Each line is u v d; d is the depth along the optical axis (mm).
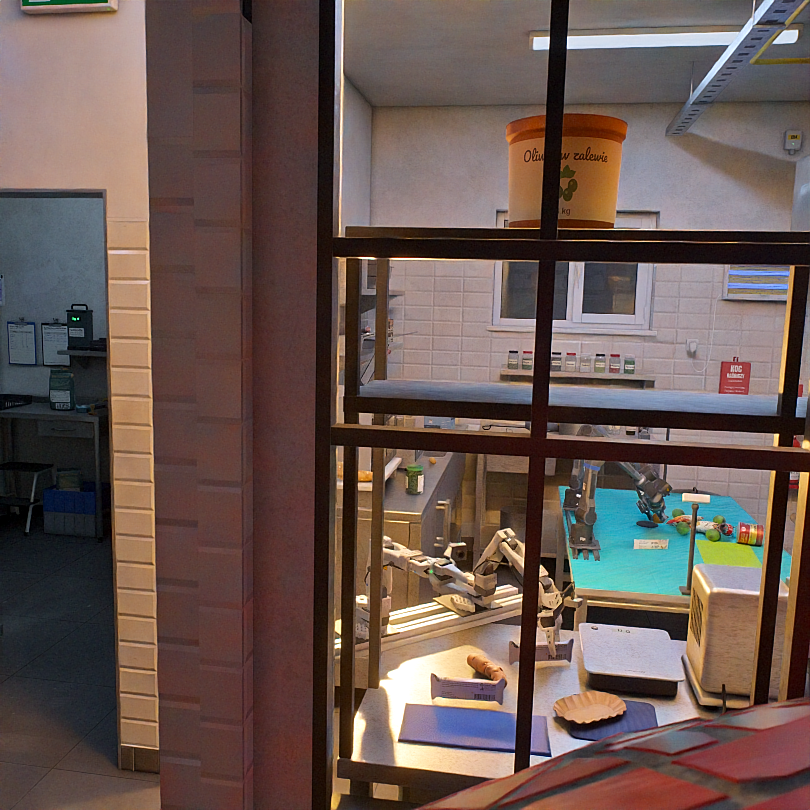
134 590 2812
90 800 2736
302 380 1239
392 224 5317
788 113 4825
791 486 4976
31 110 2633
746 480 5160
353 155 4783
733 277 4919
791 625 1175
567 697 1698
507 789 253
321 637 1293
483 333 5315
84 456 5936
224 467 1227
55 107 2617
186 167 1172
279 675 1315
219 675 1277
